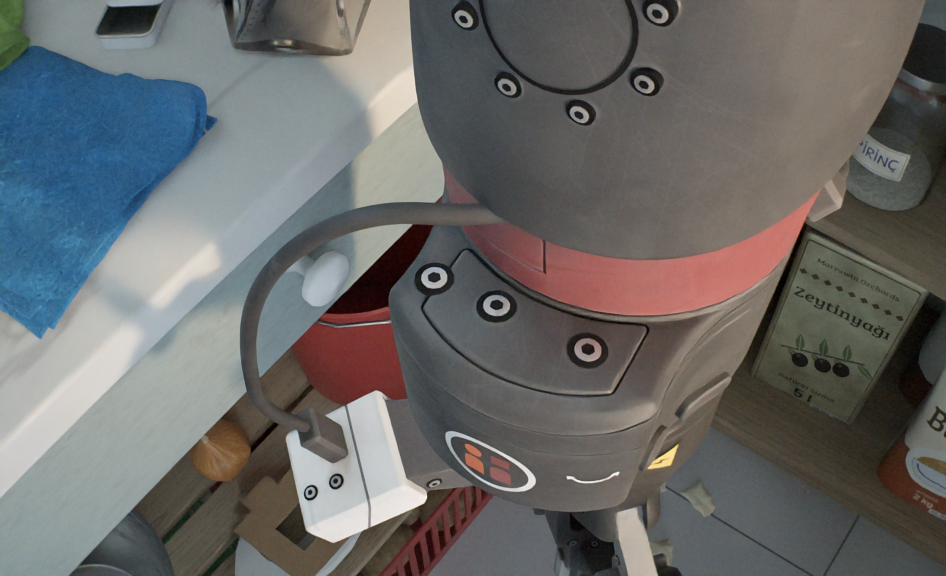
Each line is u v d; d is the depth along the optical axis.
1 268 0.396
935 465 1.111
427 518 1.133
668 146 0.159
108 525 0.486
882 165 0.876
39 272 0.396
